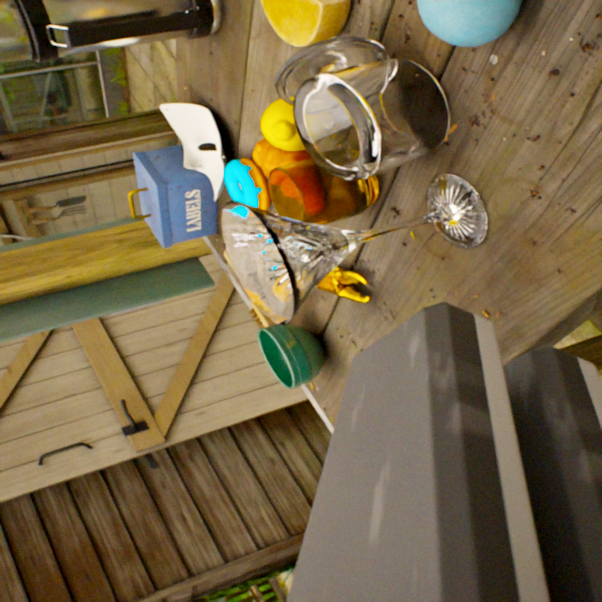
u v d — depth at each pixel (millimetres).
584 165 443
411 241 672
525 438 84
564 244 489
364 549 69
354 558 69
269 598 8819
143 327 2687
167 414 2380
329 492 82
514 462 70
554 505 73
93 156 3653
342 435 88
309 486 2483
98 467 2245
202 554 2304
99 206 4070
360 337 883
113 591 2214
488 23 412
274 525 2383
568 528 70
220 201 1171
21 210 3733
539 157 475
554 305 526
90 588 2207
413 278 699
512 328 586
